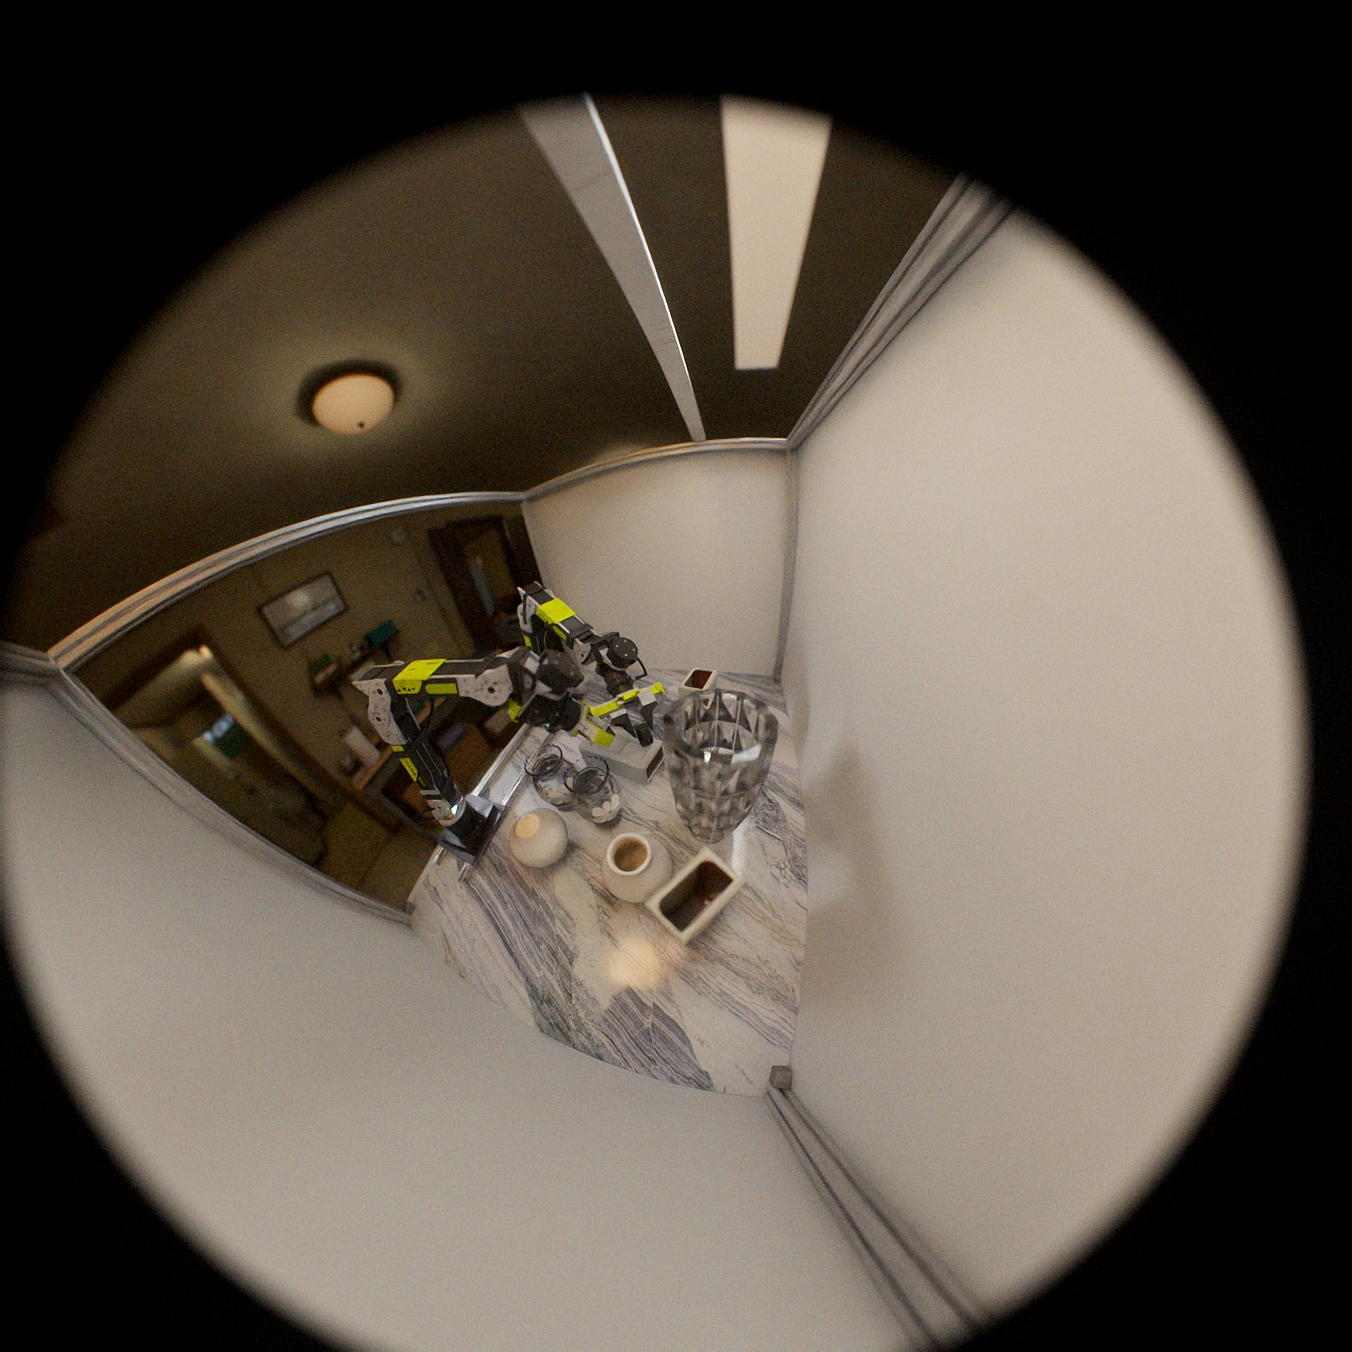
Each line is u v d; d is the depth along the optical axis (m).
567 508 0.621
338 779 1.082
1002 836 0.067
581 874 0.504
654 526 0.632
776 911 0.390
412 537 1.161
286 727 0.690
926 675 0.155
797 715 0.648
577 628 0.561
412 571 1.300
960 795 0.112
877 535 0.182
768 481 0.432
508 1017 0.282
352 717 1.118
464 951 0.385
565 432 0.884
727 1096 0.175
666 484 0.517
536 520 0.663
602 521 0.646
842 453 0.174
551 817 0.493
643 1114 0.131
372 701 0.270
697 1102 0.162
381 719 0.296
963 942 0.072
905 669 0.189
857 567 0.253
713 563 0.682
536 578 2.619
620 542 0.696
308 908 0.164
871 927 0.186
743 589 0.719
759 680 0.910
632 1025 0.289
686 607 0.828
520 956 0.384
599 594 0.866
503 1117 0.078
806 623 0.543
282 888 0.139
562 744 0.809
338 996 0.092
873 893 0.205
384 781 1.074
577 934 0.415
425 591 1.465
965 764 0.109
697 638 0.909
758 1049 0.227
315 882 0.224
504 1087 0.118
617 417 0.812
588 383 0.459
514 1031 0.245
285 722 0.680
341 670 0.929
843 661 0.352
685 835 0.537
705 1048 0.246
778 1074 0.178
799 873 0.429
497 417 0.530
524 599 0.535
